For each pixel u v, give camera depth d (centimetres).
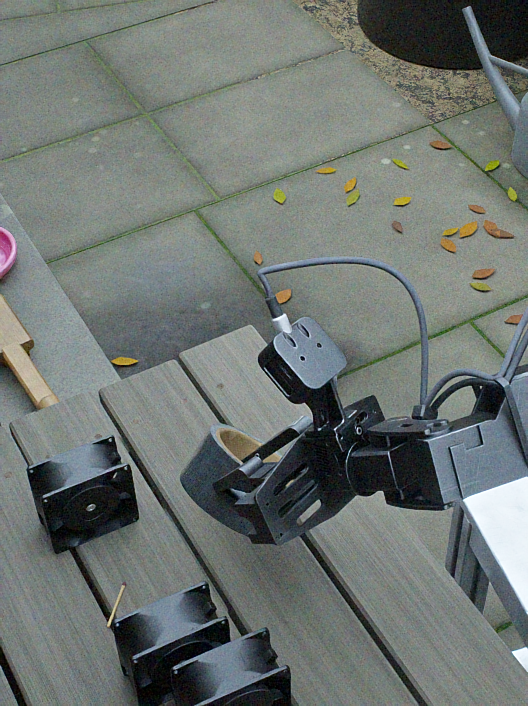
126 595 100.9
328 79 285.6
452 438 78.4
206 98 281.3
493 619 181.8
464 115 273.9
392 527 105.1
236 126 273.1
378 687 94.4
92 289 235.9
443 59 285.7
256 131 271.5
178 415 114.9
